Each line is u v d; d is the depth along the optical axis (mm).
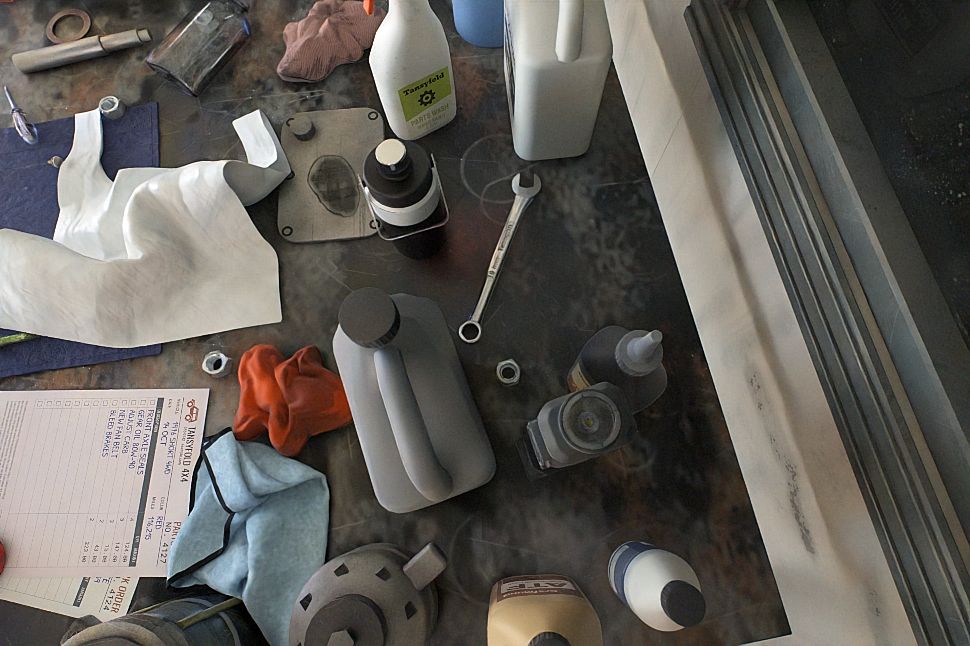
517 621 447
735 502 629
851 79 574
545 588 524
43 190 769
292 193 754
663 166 957
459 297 712
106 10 871
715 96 700
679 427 656
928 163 1655
